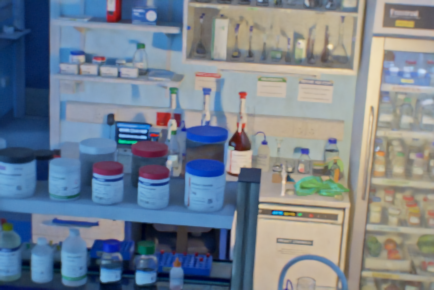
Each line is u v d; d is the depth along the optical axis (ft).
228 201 8.742
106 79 16.559
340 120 17.309
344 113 17.335
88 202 8.502
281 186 15.916
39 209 8.399
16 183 8.422
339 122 17.223
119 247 8.696
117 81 16.554
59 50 17.386
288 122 17.282
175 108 17.516
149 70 17.394
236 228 8.640
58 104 17.687
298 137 17.347
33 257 8.738
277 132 17.353
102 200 8.446
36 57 30.337
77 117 17.576
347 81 17.159
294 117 17.340
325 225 15.538
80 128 17.822
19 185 8.437
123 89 17.537
